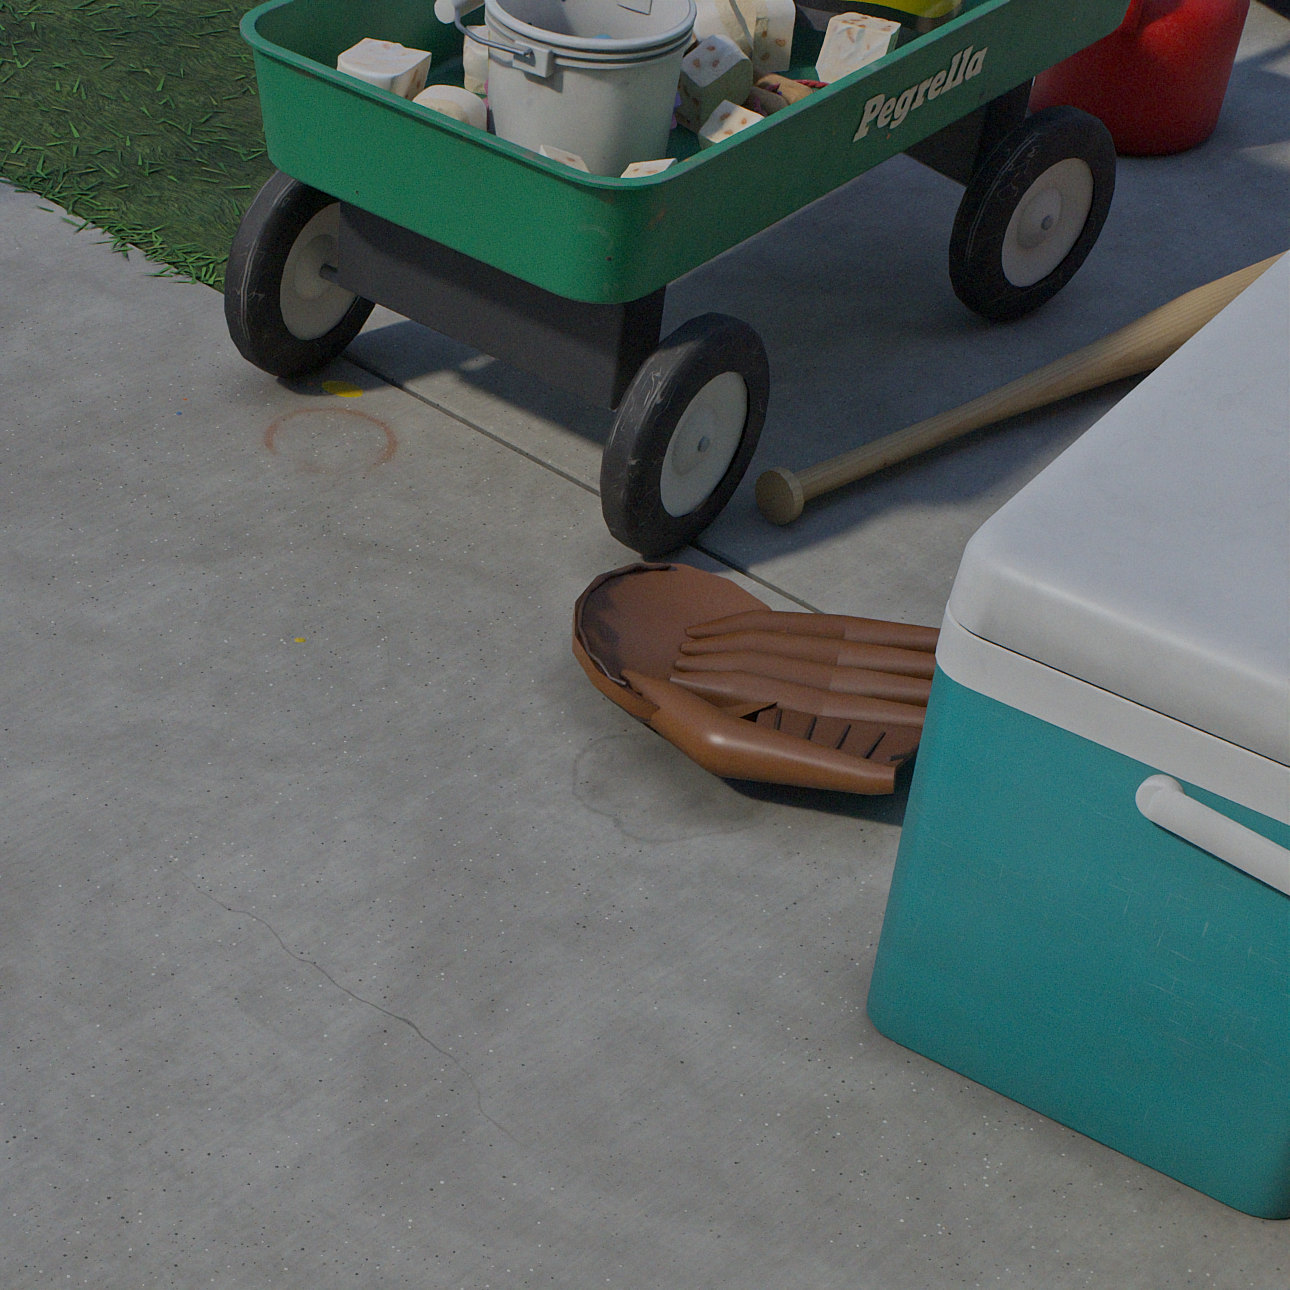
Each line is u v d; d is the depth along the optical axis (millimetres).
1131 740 1547
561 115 2101
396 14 2241
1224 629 1501
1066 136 2419
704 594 2111
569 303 2132
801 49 2387
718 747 1937
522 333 2181
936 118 2266
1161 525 1577
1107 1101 1718
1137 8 2706
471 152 2003
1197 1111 1678
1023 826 1631
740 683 2026
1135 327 2449
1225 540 1569
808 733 1975
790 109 2045
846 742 1972
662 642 2086
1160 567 1543
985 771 1624
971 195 2422
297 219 2262
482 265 2171
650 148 2145
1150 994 1647
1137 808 1573
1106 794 1581
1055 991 1691
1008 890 1667
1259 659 1483
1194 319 2470
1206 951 1603
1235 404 1686
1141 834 1582
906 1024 1785
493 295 2180
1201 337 1748
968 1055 1768
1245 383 1706
